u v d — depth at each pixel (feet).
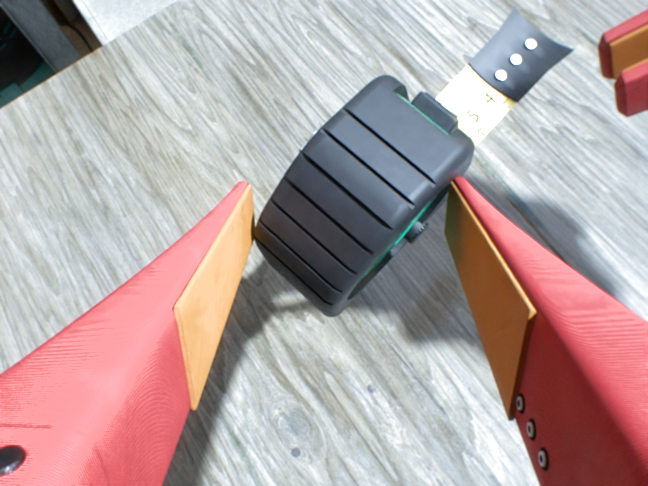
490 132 1.226
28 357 0.279
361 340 1.125
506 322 0.349
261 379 1.137
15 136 1.490
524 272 0.342
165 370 0.315
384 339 1.116
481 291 0.415
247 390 1.135
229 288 0.469
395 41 1.357
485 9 1.338
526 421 0.319
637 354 0.254
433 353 1.089
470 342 1.082
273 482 1.065
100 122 1.449
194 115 1.398
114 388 0.256
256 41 1.441
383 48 1.357
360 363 1.109
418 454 1.032
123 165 1.388
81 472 0.218
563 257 1.103
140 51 1.507
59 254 1.335
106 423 0.242
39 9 2.962
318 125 1.318
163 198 1.332
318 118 1.324
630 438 0.210
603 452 0.223
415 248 1.169
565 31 1.276
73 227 1.354
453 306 1.112
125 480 0.259
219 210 0.487
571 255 1.102
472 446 1.019
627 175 1.134
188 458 1.111
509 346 0.342
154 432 0.298
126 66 1.498
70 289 1.296
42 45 3.135
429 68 1.312
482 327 0.411
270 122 1.347
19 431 0.226
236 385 1.143
